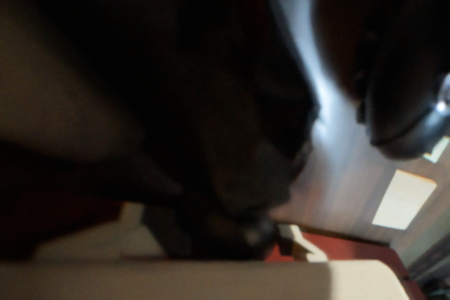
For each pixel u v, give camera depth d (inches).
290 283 2.53
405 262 87.46
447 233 73.29
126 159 3.32
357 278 3.46
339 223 7.12
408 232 9.90
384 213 7.42
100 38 2.25
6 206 2.58
